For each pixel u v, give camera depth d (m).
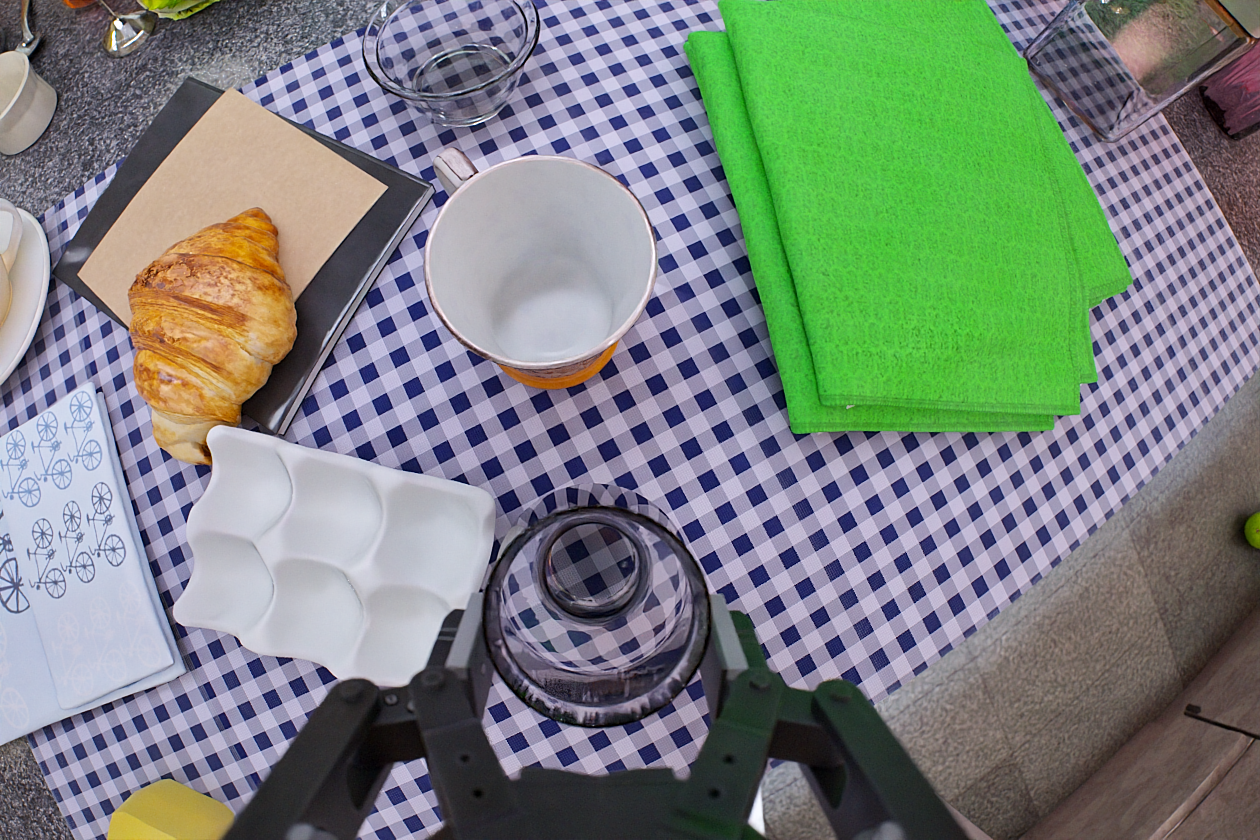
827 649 0.306
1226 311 0.367
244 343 0.258
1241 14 0.228
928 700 1.153
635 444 0.315
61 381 0.293
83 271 0.294
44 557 0.264
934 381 0.290
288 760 0.096
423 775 0.280
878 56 0.309
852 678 0.303
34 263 0.292
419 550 0.287
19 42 0.327
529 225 0.276
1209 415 0.347
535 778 0.102
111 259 0.296
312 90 0.333
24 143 0.308
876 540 0.317
